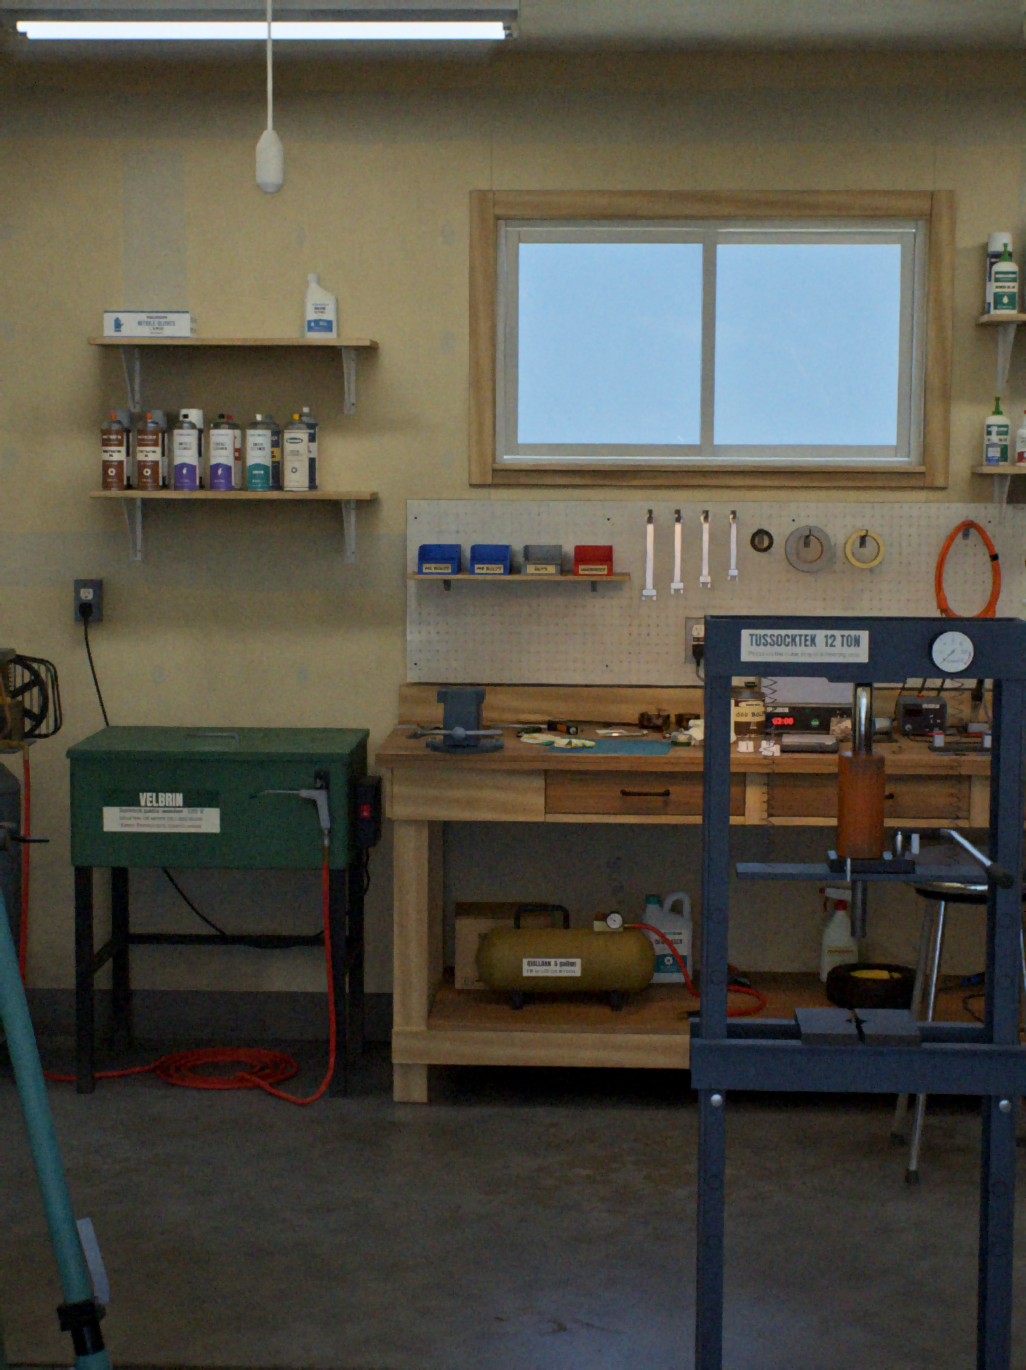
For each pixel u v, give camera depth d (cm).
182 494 642.5
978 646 377.4
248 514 664.3
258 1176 553.5
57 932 678.9
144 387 661.9
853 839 383.9
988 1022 393.9
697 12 588.0
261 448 644.6
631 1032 607.1
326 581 665.2
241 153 654.3
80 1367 361.5
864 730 383.8
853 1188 547.4
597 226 657.0
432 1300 474.7
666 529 657.2
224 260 657.5
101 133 655.4
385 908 674.0
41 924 678.9
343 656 667.2
